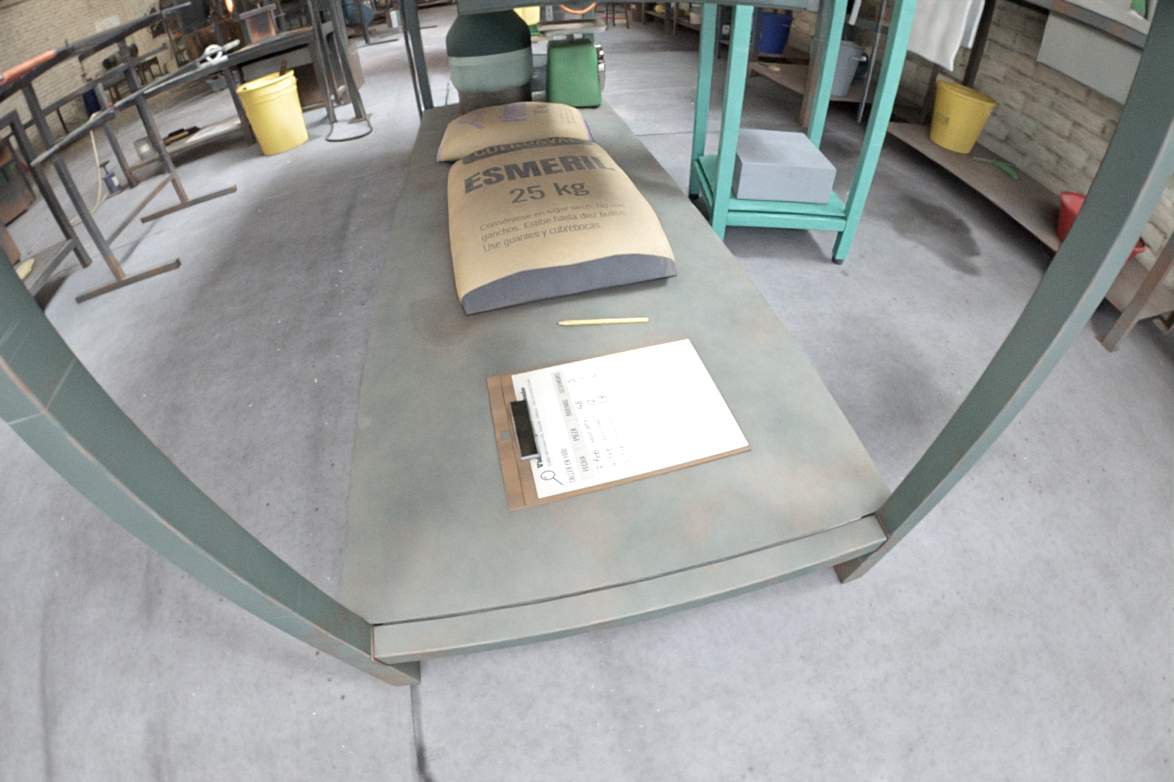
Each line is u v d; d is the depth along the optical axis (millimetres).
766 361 753
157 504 217
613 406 692
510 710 567
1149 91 164
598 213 838
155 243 1518
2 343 120
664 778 507
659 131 1910
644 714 564
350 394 946
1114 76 786
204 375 993
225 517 283
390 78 2972
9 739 361
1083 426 847
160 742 466
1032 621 589
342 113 2424
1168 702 423
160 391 960
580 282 830
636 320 812
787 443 647
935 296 1153
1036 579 636
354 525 569
